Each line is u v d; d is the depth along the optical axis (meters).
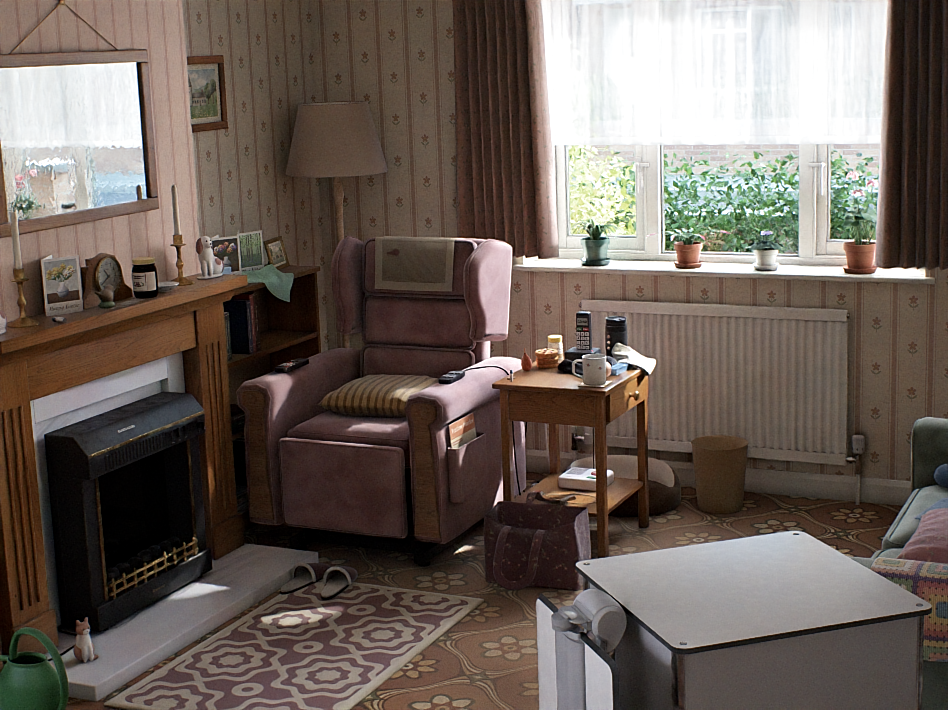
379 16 6.414
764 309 5.901
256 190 6.253
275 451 5.461
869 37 5.628
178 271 5.160
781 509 5.879
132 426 4.822
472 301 5.579
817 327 5.834
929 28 5.452
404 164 6.497
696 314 6.019
